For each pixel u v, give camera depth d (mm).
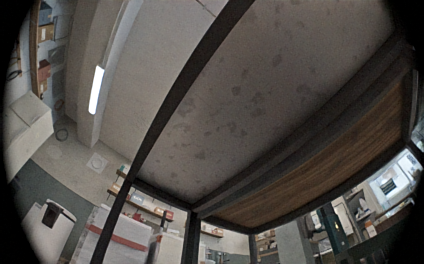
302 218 1610
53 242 639
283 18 230
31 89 1773
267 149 425
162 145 433
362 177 543
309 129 333
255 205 732
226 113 359
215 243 4765
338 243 1196
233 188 490
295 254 1354
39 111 1467
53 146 2793
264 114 356
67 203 2455
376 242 235
